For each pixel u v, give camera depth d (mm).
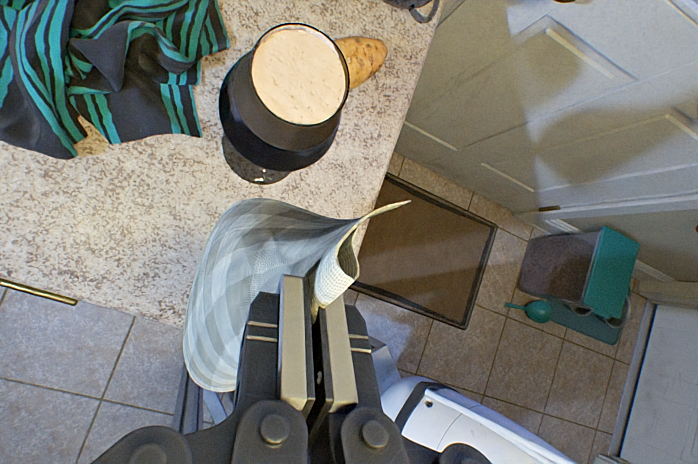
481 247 1610
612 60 724
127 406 1200
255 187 425
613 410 1870
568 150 1070
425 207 1524
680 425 1700
